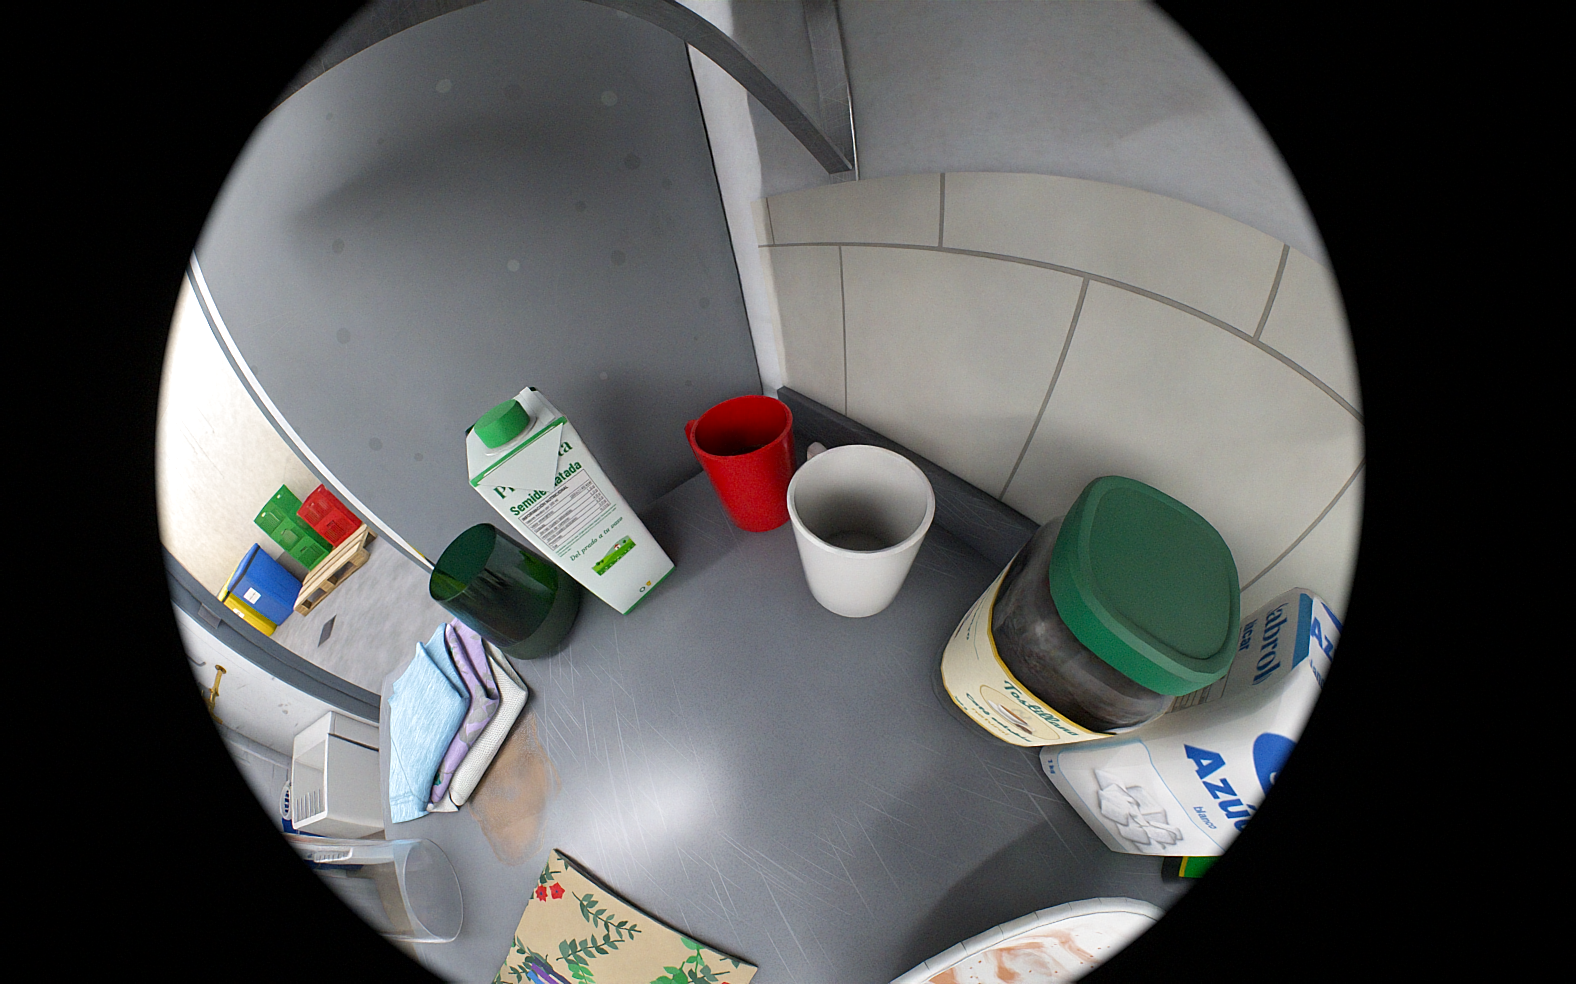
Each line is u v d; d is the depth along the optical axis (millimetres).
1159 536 60
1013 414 155
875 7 74
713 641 211
